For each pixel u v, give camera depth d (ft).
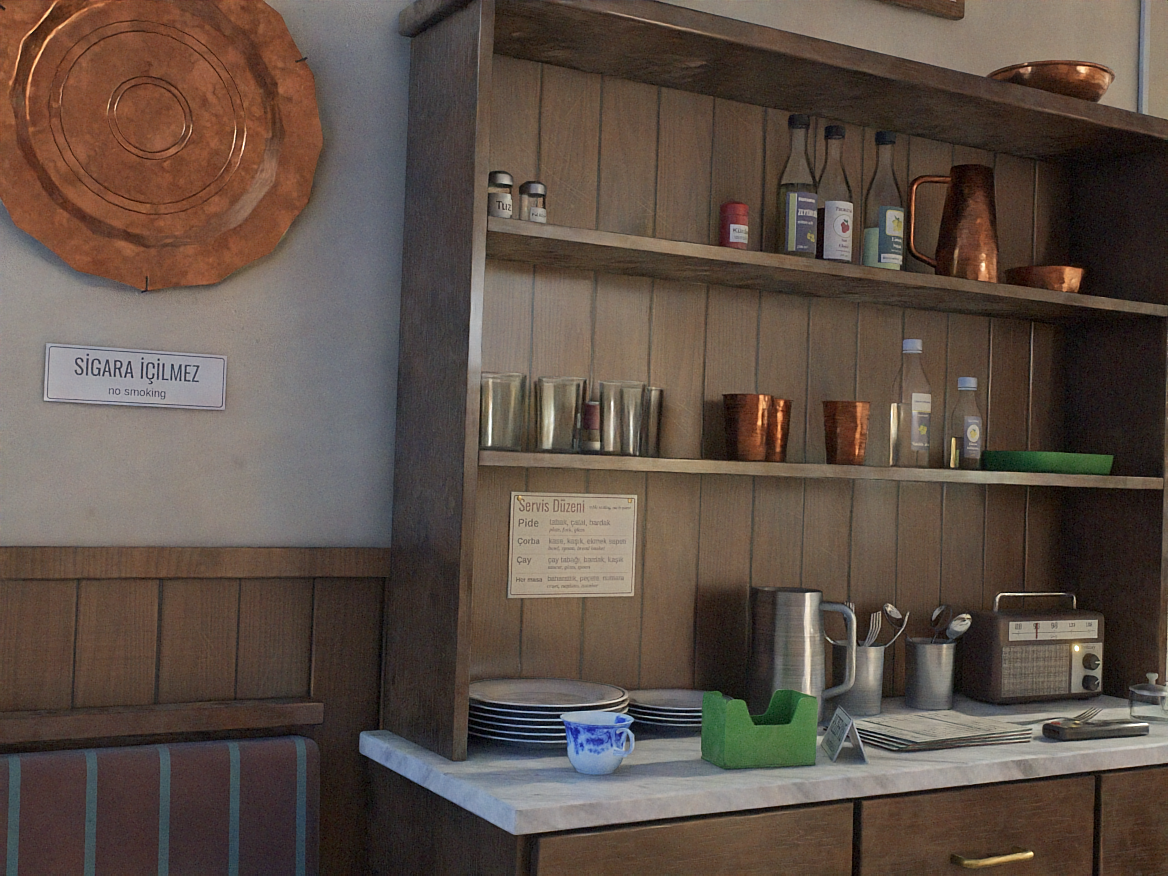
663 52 6.435
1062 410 8.413
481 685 6.328
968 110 7.253
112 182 5.736
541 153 6.667
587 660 6.781
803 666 6.801
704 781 5.461
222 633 5.986
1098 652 7.858
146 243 5.774
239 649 6.022
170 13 5.854
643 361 6.946
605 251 6.171
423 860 5.692
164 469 5.868
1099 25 8.704
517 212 6.603
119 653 5.775
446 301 5.897
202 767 5.684
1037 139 7.813
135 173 5.782
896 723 6.603
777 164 7.362
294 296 6.148
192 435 5.926
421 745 5.920
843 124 7.584
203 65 5.922
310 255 6.185
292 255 6.145
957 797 5.975
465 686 5.685
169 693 5.874
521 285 6.612
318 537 6.198
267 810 5.799
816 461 7.483
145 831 5.551
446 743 5.707
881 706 7.404
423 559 5.986
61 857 5.389
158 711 5.648
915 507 7.829
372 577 6.323
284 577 6.086
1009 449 8.193
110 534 5.759
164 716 5.656
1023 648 7.590
